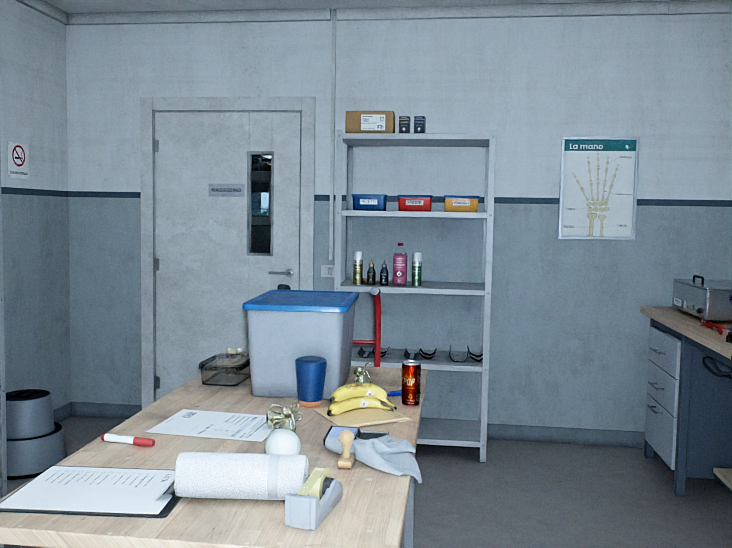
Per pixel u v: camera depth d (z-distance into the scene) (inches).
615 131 170.46
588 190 172.01
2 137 161.17
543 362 176.56
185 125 183.79
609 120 170.46
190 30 181.82
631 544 122.86
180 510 50.84
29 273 172.78
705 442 143.30
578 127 171.47
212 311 186.49
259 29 179.55
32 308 174.41
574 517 133.46
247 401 80.33
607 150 170.78
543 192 173.61
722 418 142.54
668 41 167.50
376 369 98.00
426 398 180.94
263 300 85.57
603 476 154.87
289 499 48.31
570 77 170.88
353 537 47.06
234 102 181.24
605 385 175.05
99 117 186.57
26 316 172.03
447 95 174.84
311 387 77.81
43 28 176.00
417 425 72.34
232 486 51.83
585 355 175.14
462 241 176.93
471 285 169.87
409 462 60.73
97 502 51.57
